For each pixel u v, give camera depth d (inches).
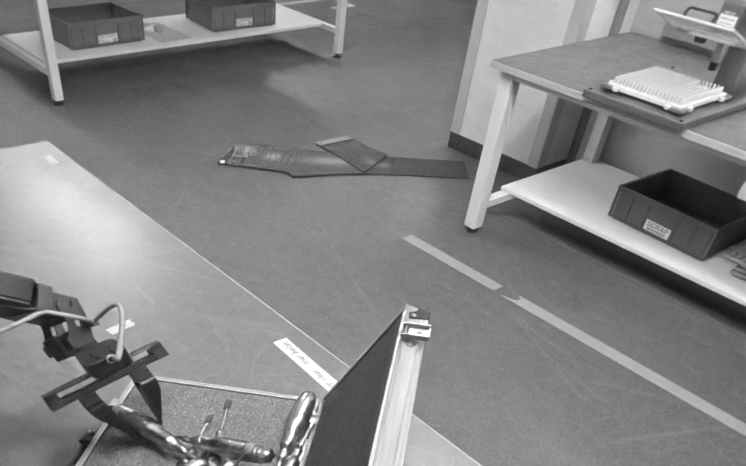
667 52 112.45
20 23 192.28
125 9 165.13
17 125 142.12
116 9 167.81
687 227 106.64
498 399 89.73
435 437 43.66
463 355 96.02
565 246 120.68
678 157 124.50
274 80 172.52
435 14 230.37
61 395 44.12
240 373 46.88
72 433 41.77
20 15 197.74
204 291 53.70
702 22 79.85
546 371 94.68
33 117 145.65
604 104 93.40
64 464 39.94
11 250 56.07
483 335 99.79
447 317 102.47
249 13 177.17
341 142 146.37
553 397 90.77
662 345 101.01
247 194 126.78
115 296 52.40
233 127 149.06
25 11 200.93
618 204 114.02
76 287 52.92
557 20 120.82
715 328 105.20
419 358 34.20
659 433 87.08
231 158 136.50
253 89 166.85
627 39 116.63
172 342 48.82
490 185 116.21
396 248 116.19
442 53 198.84
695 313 107.88
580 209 117.54
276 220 120.40
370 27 213.51
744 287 102.39
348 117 157.83
